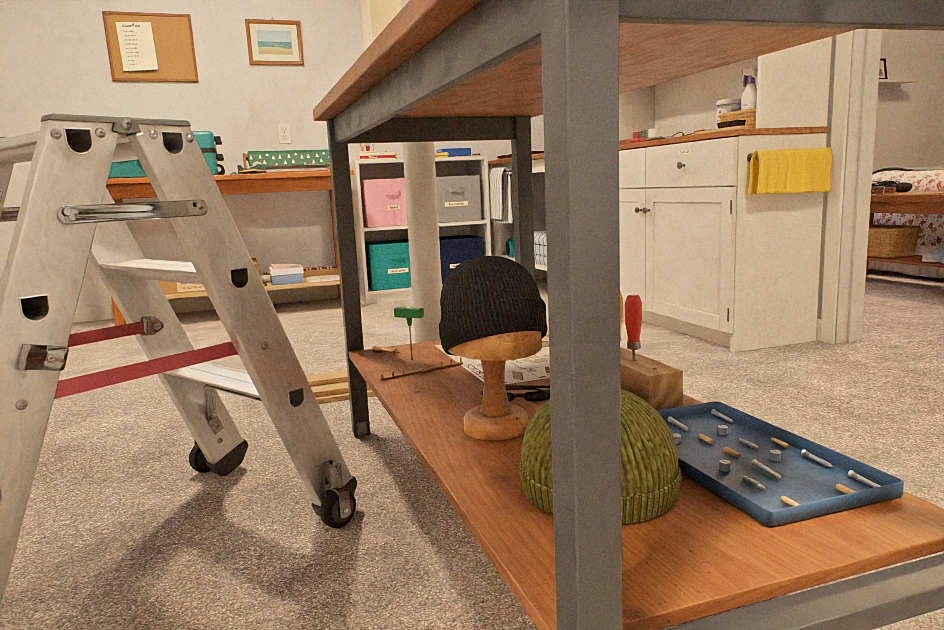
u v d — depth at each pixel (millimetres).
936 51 5493
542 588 707
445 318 1091
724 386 2130
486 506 892
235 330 1176
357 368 1668
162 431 1961
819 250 2581
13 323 917
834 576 727
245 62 3894
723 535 795
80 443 1897
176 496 1529
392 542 1284
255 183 3537
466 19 716
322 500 1358
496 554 776
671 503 854
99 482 1627
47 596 1168
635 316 1275
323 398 2146
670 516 844
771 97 2402
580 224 515
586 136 505
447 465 1029
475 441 1119
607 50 499
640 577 719
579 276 522
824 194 2558
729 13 541
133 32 3687
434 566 1197
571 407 541
